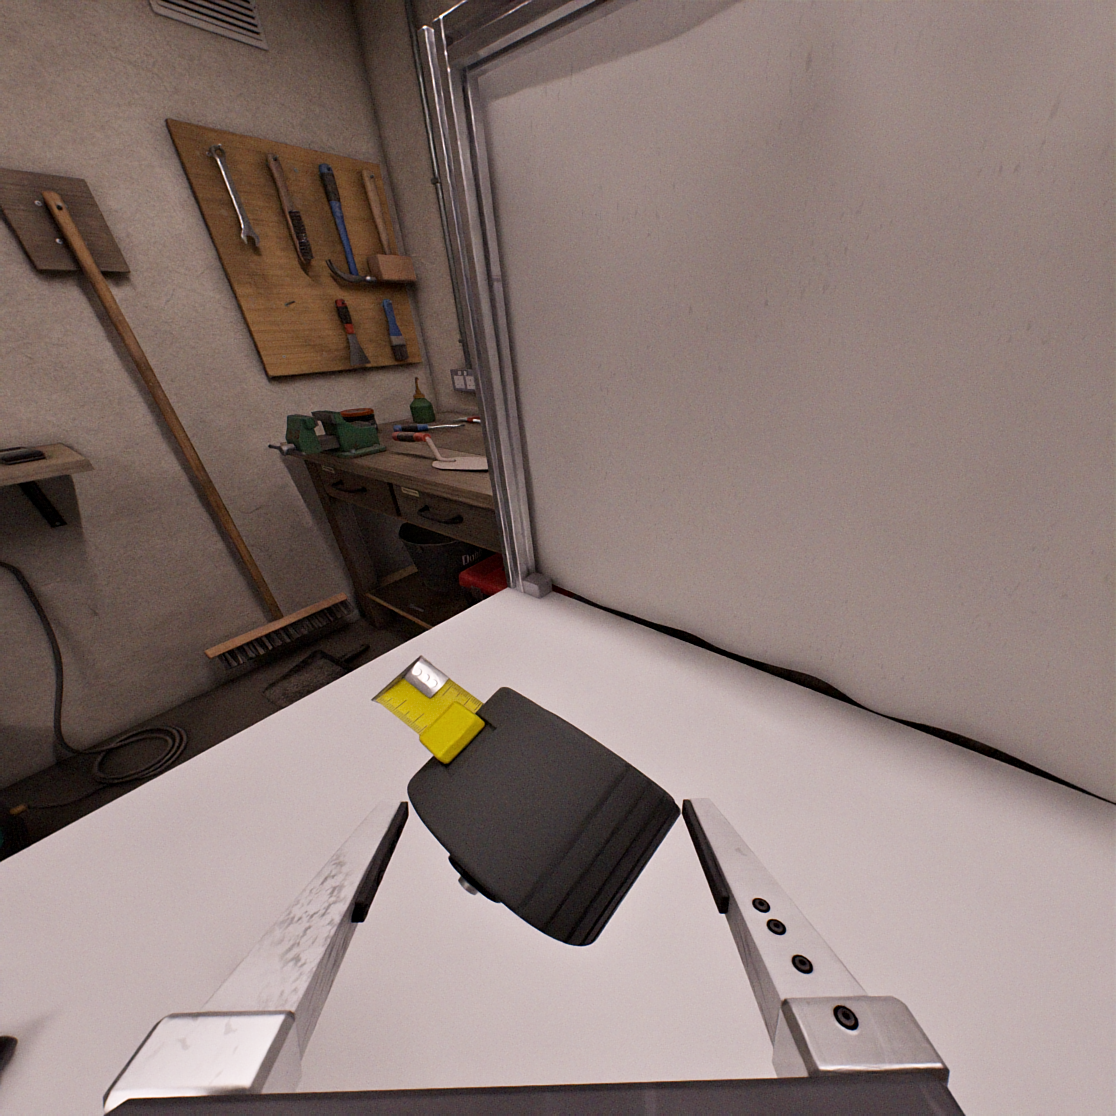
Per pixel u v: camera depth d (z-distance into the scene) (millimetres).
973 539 432
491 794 119
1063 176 310
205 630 1538
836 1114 57
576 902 109
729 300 467
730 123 402
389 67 1320
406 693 192
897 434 444
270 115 1244
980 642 478
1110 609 403
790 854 427
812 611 587
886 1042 74
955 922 375
